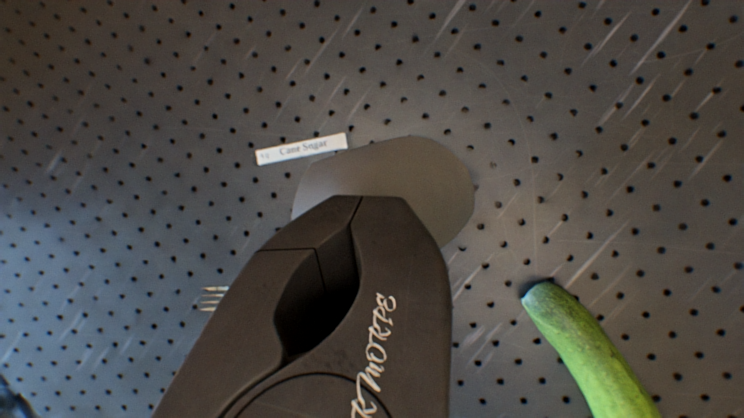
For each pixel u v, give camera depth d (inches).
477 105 14.06
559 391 13.81
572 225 13.55
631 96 13.06
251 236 16.02
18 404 59.56
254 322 3.95
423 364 3.44
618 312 13.35
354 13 14.86
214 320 4.02
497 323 14.16
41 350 18.38
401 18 14.51
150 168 16.87
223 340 3.82
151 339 17.14
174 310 16.86
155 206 16.88
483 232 14.16
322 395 3.32
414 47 14.44
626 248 13.23
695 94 12.68
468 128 14.15
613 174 13.24
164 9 16.49
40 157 18.03
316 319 5.27
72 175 17.71
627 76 13.06
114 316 17.49
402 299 4.01
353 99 14.97
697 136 12.71
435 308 3.89
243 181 16.01
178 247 16.72
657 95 12.90
